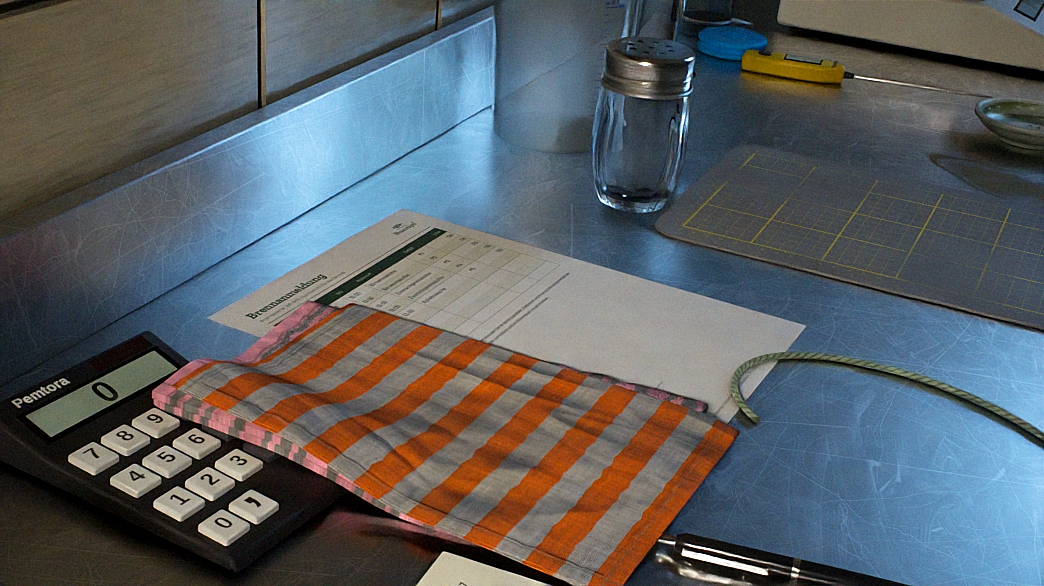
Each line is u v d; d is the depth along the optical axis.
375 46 1.032
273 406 0.674
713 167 1.097
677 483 0.674
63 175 0.755
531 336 0.819
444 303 0.848
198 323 0.800
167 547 0.613
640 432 0.712
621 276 0.905
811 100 1.286
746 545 0.649
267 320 0.809
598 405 0.733
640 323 0.846
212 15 0.841
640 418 0.725
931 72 1.401
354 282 0.864
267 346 0.765
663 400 0.743
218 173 0.848
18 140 0.718
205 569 0.601
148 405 0.687
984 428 0.767
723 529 0.659
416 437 0.686
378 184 1.014
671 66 0.952
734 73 1.345
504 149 1.103
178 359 0.721
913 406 0.782
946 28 1.434
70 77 0.741
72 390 0.677
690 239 0.963
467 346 0.780
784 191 1.062
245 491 0.636
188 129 0.847
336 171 0.980
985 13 1.413
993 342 0.863
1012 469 0.731
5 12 0.699
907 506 0.691
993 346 0.858
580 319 0.844
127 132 0.795
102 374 0.693
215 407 0.671
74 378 0.685
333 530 0.633
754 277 0.921
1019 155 1.189
